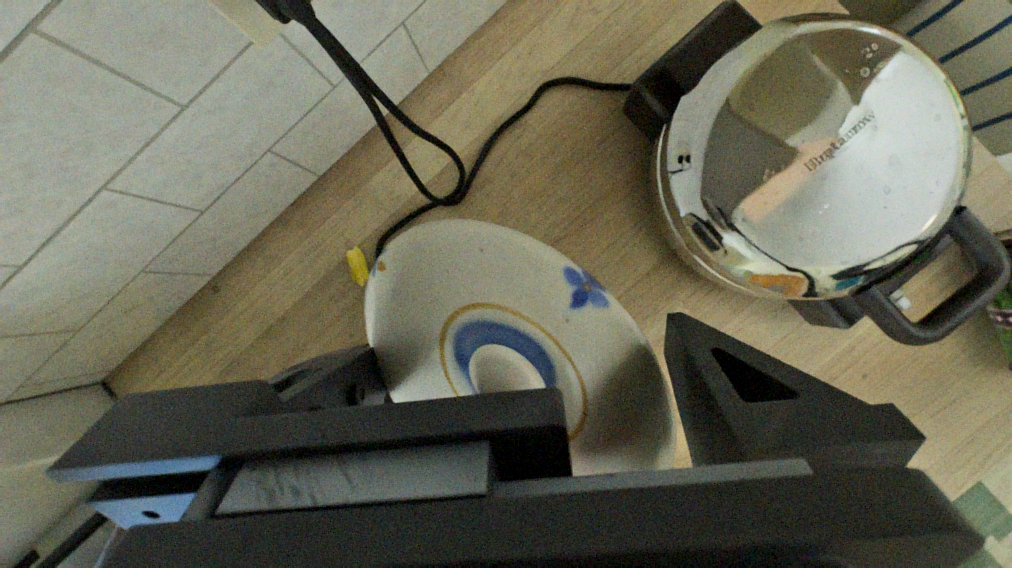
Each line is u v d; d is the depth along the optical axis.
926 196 0.258
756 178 0.266
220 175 0.311
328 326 0.400
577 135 0.381
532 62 0.385
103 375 0.413
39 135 0.208
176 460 0.063
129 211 0.281
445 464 0.057
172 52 0.220
